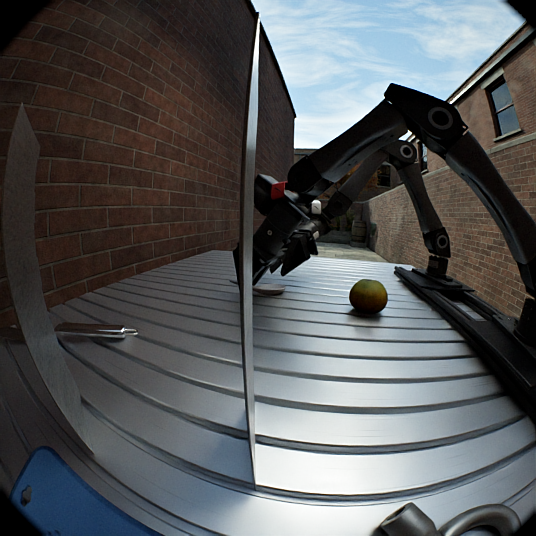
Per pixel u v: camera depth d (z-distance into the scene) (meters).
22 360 0.138
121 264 0.602
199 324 0.344
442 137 0.194
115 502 0.056
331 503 0.092
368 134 0.267
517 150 0.872
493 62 1.407
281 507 0.085
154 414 0.155
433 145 0.231
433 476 0.085
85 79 0.264
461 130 0.181
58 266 0.366
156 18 0.337
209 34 0.682
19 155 0.051
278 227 0.406
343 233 9.158
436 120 0.197
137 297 0.433
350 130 0.282
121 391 0.171
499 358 0.177
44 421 0.086
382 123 0.249
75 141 0.335
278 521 0.074
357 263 0.907
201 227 1.093
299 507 0.085
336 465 0.119
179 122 0.751
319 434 0.152
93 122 0.368
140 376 0.202
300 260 0.537
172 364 0.235
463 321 0.292
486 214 1.569
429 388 0.189
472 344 0.251
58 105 0.229
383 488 0.090
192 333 0.322
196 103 0.823
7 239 0.052
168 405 0.171
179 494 0.084
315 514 0.078
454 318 0.330
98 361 0.206
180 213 0.900
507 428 0.088
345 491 0.094
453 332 0.306
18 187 0.061
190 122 0.825
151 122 0.598
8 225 0.052
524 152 0.786
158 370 0.228
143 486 0.081
